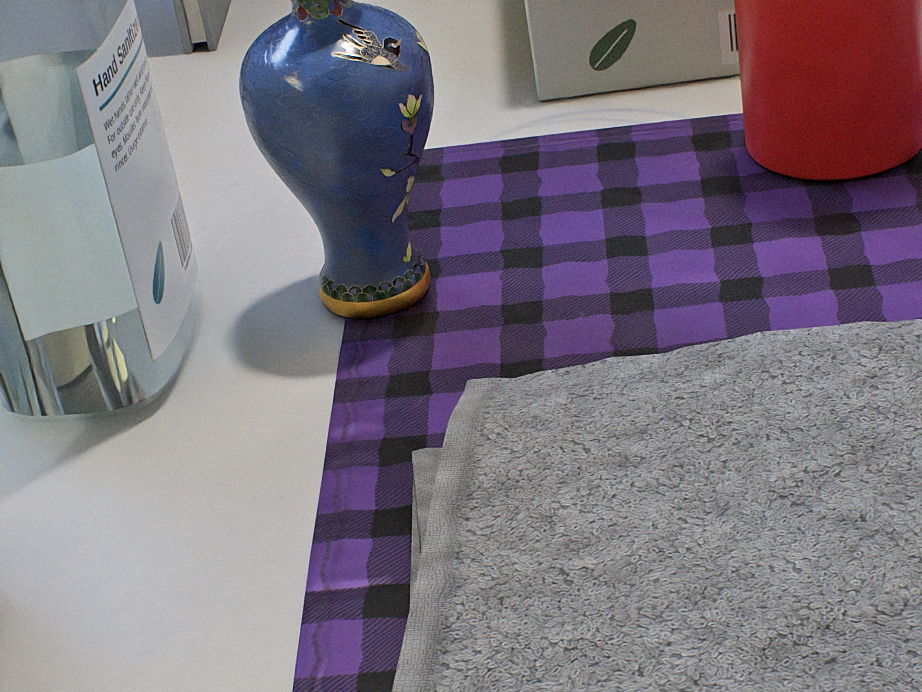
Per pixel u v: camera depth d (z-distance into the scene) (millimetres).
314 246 610
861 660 377
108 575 484
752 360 468
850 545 406
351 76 518
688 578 405
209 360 562
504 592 410
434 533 430
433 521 434
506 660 392
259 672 445
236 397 544
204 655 453
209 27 746
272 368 553
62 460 530
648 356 484
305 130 523
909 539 405
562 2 652
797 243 566
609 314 549
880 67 572
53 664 458
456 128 664
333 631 452
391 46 525
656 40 659
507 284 571
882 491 419
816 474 428
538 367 532
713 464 436
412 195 626
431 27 740
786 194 591
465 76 698
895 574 396
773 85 583
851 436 437
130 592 477
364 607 457
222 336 572
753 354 471
